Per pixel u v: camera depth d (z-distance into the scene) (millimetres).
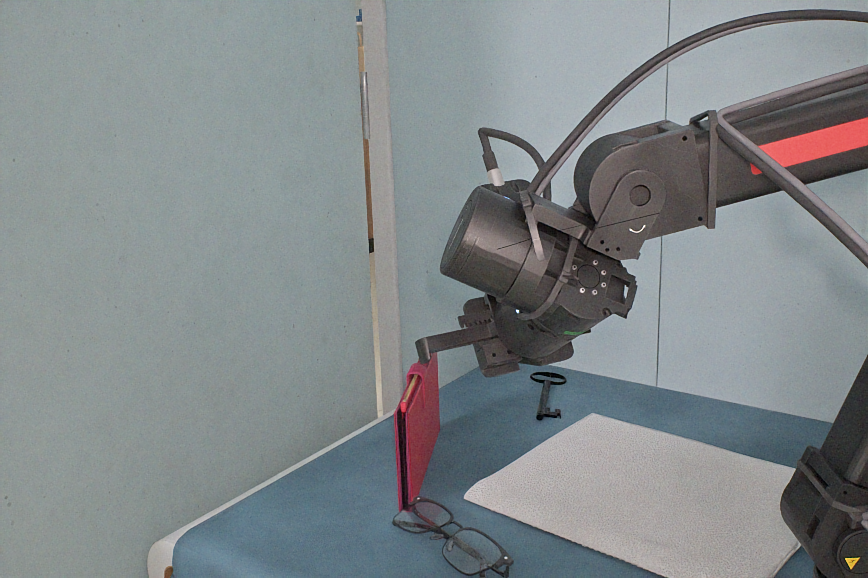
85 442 1041
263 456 1319
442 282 1441
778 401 1176
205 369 1197
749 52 1093
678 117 1162
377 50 1394
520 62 1270
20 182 934
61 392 1006
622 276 611
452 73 1338
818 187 1086
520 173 1313
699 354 1223
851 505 637
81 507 1046
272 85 1249
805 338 1137
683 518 892
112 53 1015
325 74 1346
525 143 683
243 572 860
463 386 1251
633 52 1175
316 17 1314
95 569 1074
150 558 1042
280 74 1261
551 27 1231
